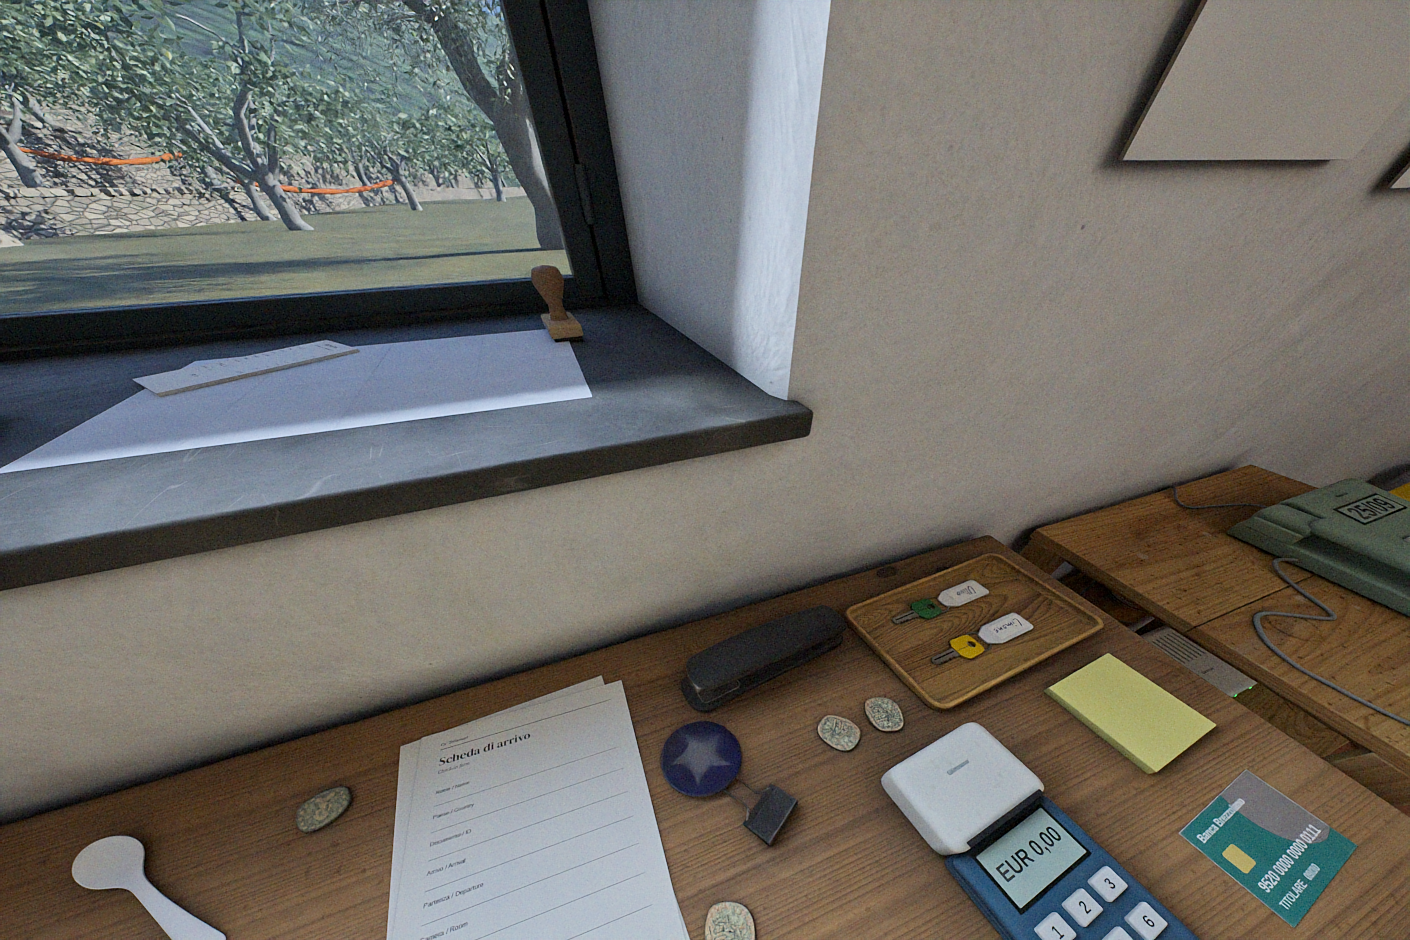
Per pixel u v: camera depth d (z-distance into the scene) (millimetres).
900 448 364
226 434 264
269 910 260
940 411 347
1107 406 431
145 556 200
